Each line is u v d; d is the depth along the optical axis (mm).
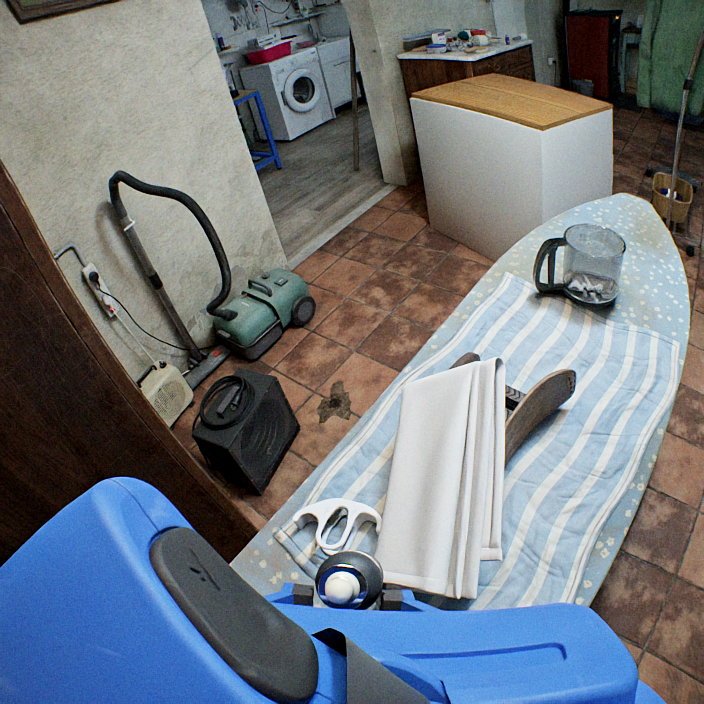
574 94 1739
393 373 1846
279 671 51
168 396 1882
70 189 1319
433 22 2393
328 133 3913
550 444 548
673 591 1030
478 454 435
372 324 2057
